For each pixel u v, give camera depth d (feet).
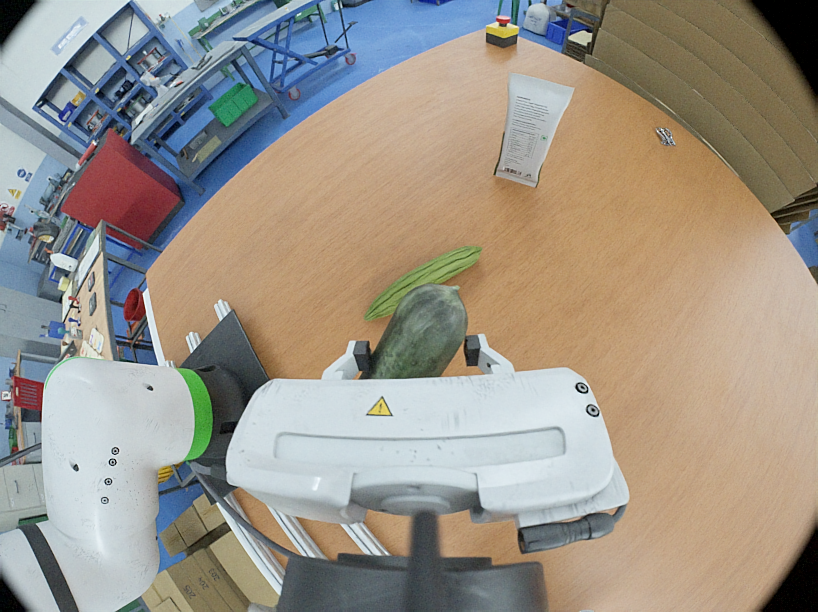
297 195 1.521
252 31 4.358
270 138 6.420
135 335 4.893
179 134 8.541
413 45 6.617
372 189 1.410
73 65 3.814
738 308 0.801
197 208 6.335
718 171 0.980
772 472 0.493
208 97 8.634
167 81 7.513
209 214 1.693
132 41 5.037
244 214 1.590
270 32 8.914
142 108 7.008
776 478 0.466
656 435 0.808
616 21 1.097
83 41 3.443
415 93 1.595
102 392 0.519
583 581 0.695
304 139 1.675
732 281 0.840
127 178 4.648
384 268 1.268
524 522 0.270
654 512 0.706
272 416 0.422
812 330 0.548
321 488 0.284
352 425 0.398
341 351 1.207
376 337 1.190
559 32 5.176
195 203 6.439
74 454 0.396
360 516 0.355
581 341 1.000
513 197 1.231
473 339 0.578
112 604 0.288
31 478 2.895
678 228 0.992
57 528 0.293
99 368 0.556
